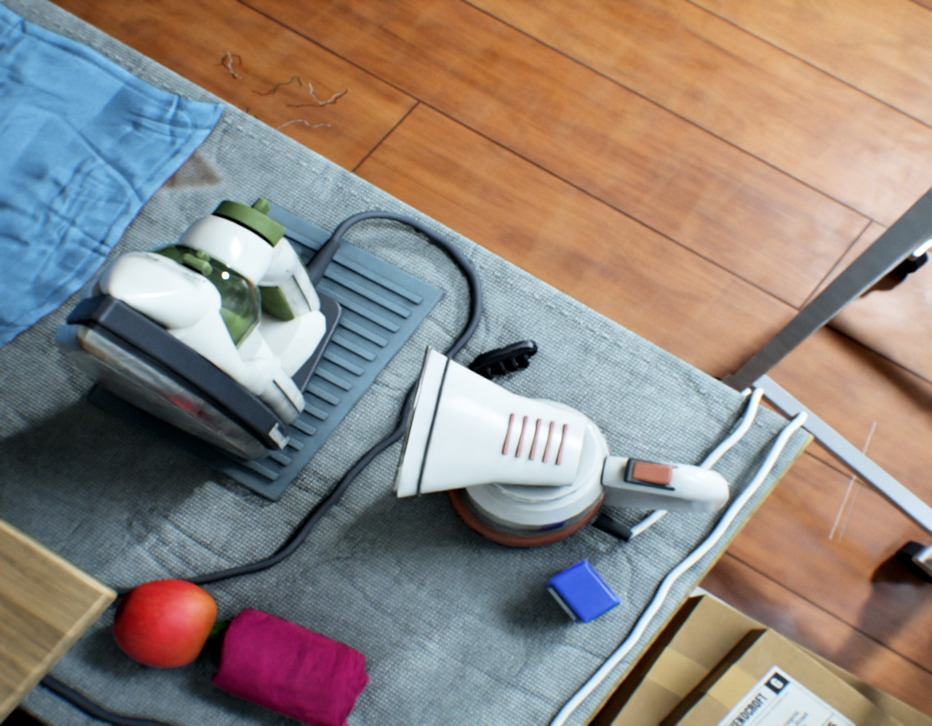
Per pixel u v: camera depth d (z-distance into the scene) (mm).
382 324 874
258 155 917
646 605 827
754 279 1816
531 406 677
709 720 1401
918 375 1777
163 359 617
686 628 1516
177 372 629
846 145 1876
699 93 1900
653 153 1872
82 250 892
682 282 1815
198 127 920
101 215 899
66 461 853
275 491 843
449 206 1847
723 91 1901
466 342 872
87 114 924
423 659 817
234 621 782
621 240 1833
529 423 672
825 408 1763
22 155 915
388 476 850
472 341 877
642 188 1856
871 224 1841
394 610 825
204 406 658
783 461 854
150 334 605
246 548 837
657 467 719
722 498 737
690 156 1871
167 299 603
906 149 1875
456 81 1905
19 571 631
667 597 828
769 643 1424
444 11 1938
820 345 1789
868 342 1790
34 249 893
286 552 830
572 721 806
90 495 846
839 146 1876
